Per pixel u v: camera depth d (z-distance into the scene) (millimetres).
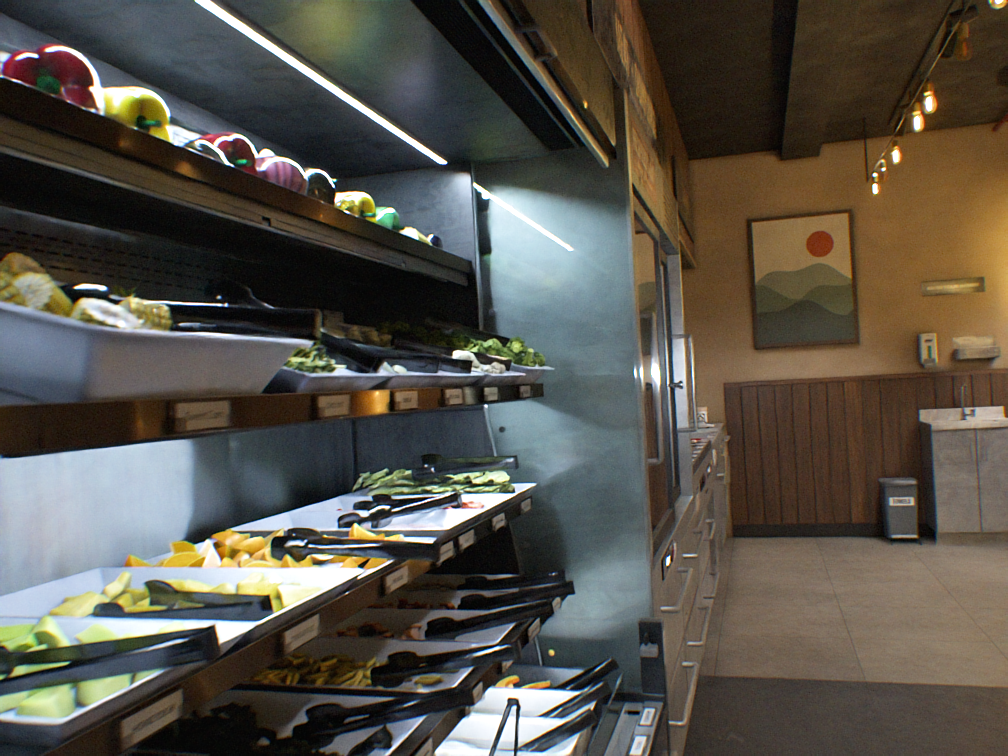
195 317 840
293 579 1203
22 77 937
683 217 5723
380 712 1208
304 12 1289
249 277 1927
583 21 1771
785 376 6768
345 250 1613
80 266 1384
